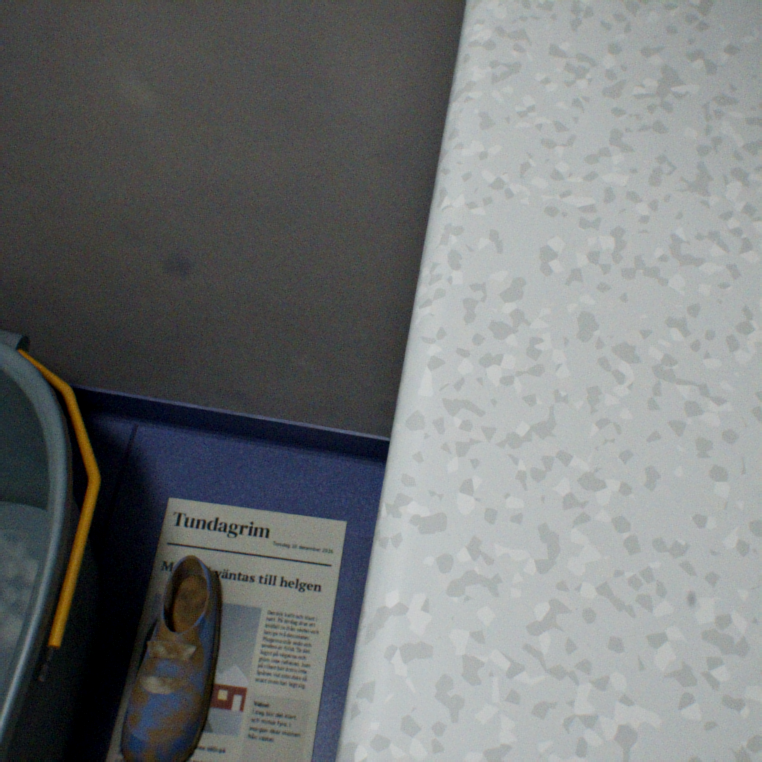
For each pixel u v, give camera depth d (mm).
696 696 104
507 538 110
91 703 869
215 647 876
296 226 632
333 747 861
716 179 130
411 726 101
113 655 885
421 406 116
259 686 877
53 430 687
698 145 132
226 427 953
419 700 102
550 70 137
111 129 577
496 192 128
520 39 139
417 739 101
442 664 104
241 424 940
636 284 123
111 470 954
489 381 117
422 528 110
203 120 555
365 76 503
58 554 656
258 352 803
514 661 104
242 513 940
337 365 800
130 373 883
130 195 633
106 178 621
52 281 754
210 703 870
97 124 575
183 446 967
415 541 109
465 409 116
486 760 100
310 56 498
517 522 110
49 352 871
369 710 102
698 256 125
